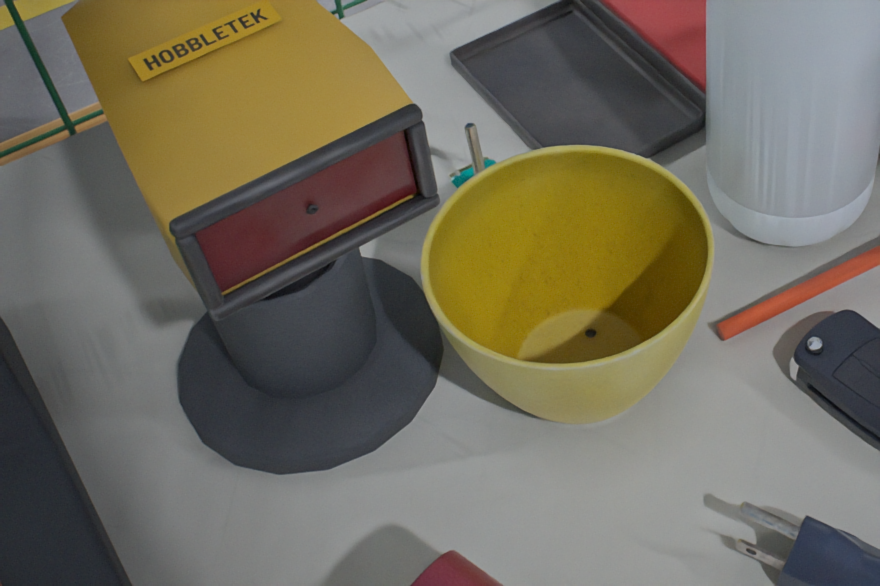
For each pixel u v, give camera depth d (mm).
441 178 572
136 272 539
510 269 498
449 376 499
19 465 428
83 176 578
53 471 428
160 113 335
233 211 316
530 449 476
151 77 344
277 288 344
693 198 463
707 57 494
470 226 478
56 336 517
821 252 537
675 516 456
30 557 411
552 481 467
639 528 453
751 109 480
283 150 326
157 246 549
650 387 456
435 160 580
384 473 471
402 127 333
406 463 473
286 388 472
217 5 367
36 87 1752
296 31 356
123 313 524
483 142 587
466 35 639
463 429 483
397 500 463
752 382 494
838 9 440
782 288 525
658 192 480
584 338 505
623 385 433
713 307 519
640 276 502
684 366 500
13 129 1696
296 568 446
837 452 472
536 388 427
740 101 481
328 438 470
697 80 592
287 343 452
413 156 346
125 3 371
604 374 421
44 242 552
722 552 446
